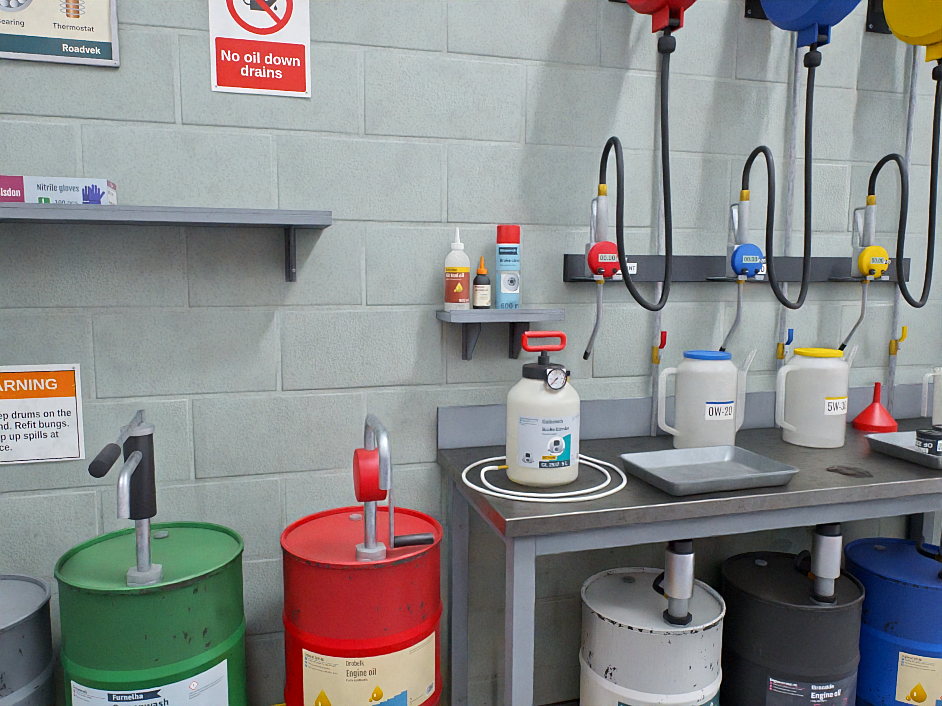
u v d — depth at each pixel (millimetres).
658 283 2170
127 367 1820
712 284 2259
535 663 2241
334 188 1909
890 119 2374
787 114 2264
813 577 1996
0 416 1749
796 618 1930
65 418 1789
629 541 1613
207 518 1917
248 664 1993
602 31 2064
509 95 2011
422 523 1819
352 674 1574
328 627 1569
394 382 2014
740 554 2261
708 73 2172
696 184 2204
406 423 2037
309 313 1928
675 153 2174
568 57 2045
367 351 1983
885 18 2241
